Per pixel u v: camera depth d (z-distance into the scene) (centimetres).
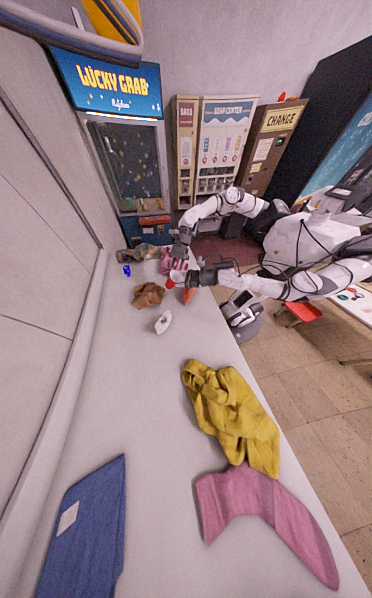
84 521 38.2
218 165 184.9
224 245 272.3
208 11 137.0
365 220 58.3
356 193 45.4
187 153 167.9
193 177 187.2
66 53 98.6
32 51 85.5
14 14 35.3
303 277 44.9
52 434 42.2
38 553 37.7
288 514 38.8
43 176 61.4
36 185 56.3
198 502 39.6
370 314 116.7
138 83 108.4
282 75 170.0
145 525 38.2
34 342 42.0
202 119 152.7
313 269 225.1
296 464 43.8
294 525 38.2
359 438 108.5
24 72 72.5
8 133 52.4
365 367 136.3
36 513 38.8
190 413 49.0
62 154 81.2
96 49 41.5
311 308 144.3
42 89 82.3
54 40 44.3
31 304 43.1
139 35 38.0
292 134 192.6
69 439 46.2
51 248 55.0
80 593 34.8
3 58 63.2
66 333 53.8
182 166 175.6
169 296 82.9
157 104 115.8
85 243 81.3
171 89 153.2
